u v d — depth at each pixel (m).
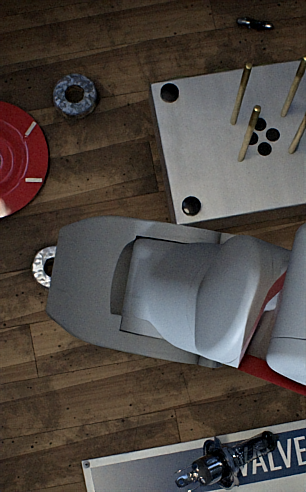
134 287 0.749
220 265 0.625
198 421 0.994
